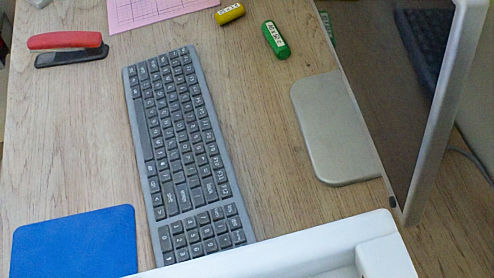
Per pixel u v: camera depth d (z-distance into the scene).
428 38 0.412
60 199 0.822
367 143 0.785
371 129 0.622
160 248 0.731
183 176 0.786
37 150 0.891
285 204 0.759
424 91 0.442
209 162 0.799
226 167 0.788
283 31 0.973
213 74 0.934
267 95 0.886
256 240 0.732
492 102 0.674
